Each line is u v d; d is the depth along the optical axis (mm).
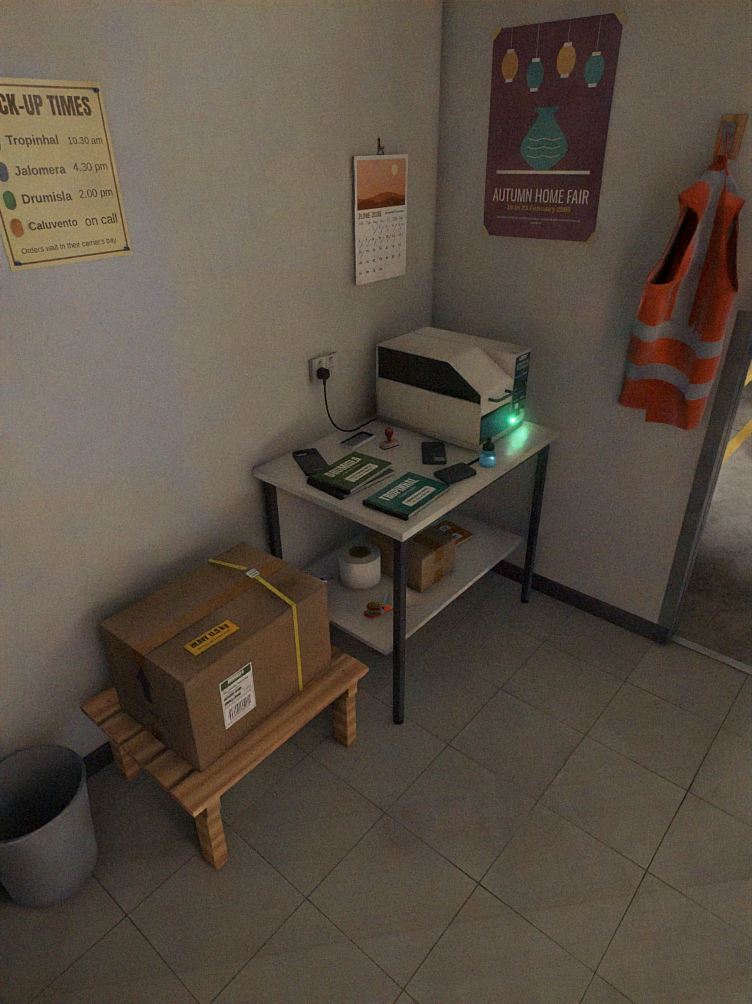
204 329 1817
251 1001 1489
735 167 1782
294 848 1791
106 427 1687
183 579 1845
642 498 2308
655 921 1628
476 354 2197
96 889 1707
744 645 2464
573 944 1583
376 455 2172
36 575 1671
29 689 1760
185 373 1814
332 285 2130
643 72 1835
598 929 1612
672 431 2152
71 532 1706
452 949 1575
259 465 2134
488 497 2748
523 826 1841
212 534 2074
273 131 1789
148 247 1624
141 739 1746
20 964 1564
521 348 2208
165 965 1554
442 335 2353
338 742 2091
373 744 2083
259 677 1718
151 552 1918
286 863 1756
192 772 1675
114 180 1511
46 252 1450
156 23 1482
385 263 2268
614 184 1986
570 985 1511
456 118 2223
